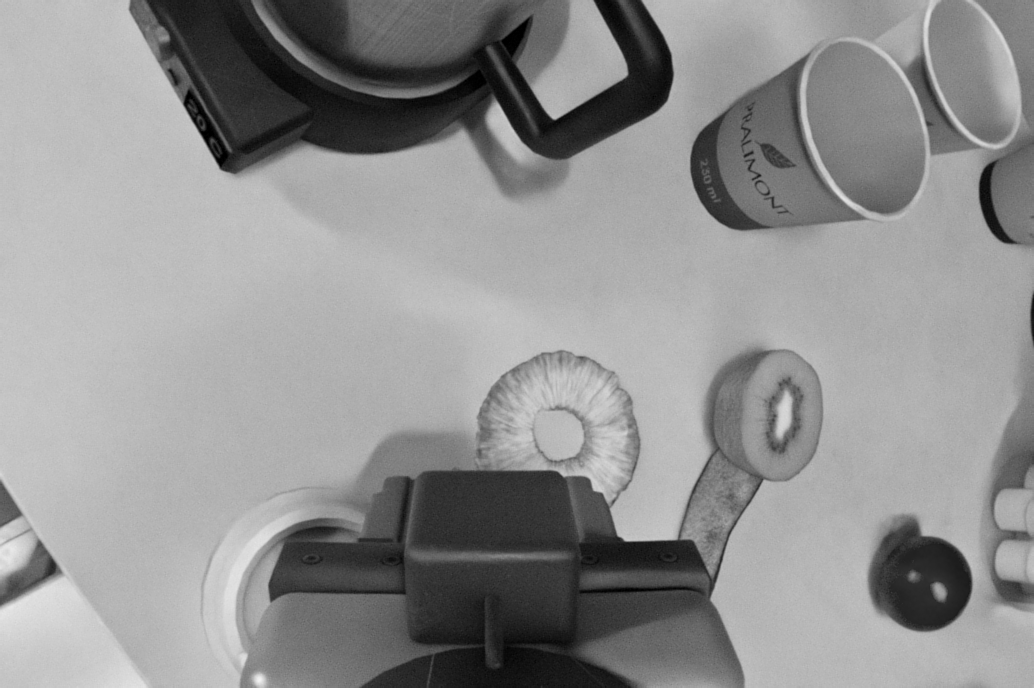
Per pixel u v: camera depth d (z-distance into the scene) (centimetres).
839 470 46.4
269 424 33.3
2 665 36.0
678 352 42.1
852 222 48.6
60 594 37.7
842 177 42.4
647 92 25.0
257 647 16.3
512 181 39.0
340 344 34.8
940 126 41.0
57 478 29.5
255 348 33.3
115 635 29.8
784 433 40.0
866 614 46.5
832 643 45.2
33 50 30.2
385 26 27.0
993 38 43.3
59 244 30.3
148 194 31.9
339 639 16.5
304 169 34.8
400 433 35.6
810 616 44.6
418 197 36.9
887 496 48.0
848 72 39.5
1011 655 52.7
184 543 31.3
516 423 37.5
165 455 31.4
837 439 46.5
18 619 36.6
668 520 41.0
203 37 29.4
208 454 32.1
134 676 38.8
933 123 41.2
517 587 16.1
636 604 17.9
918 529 49.0
